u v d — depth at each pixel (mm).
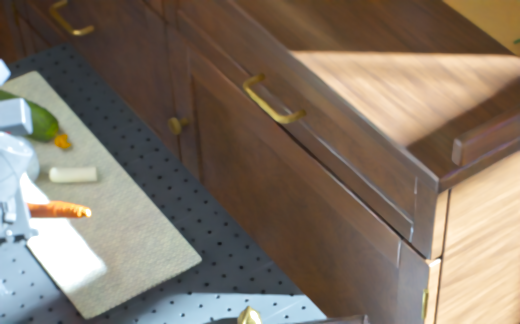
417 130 1356
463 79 1418
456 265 1465
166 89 1848
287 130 1586
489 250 1494
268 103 1513
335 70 1425
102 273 1485
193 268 1499
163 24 1741
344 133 1462
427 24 1488
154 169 1617
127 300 1462
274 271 1498
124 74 1987
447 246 1422
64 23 1987
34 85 1723
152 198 1580
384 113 1374
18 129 1236
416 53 1449
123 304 1458
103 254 1506
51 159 1620
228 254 1516
